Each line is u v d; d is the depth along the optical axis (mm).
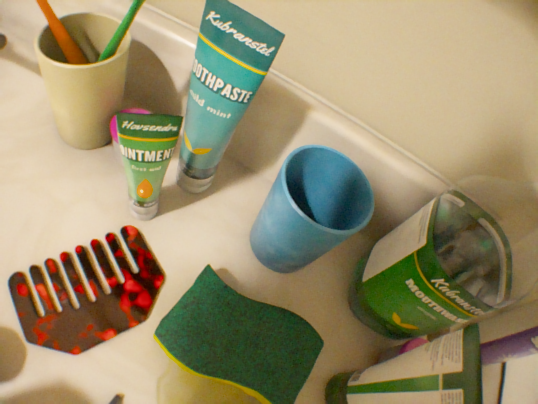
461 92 232
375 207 324
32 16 303
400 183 290
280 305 278
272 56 189
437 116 255
